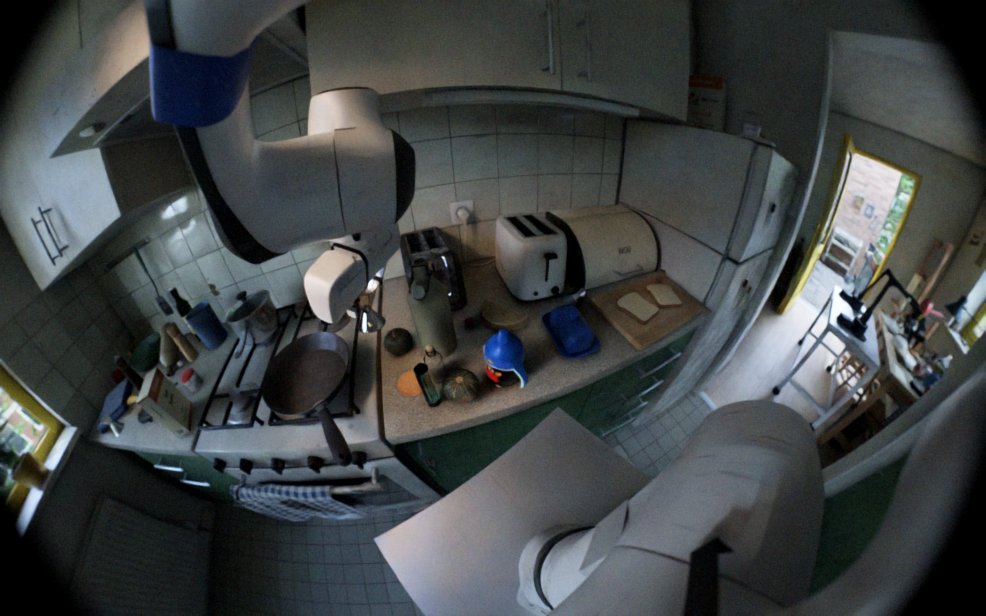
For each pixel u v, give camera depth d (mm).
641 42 374
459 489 357
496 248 835
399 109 571
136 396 305
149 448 225
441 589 208
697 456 88
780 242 633
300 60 329
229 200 101
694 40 601
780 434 60
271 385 436
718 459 75
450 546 271
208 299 637
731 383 1244
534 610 172
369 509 722
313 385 468
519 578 223
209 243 550
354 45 272
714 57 573
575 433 432
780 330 1505
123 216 192
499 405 479
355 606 453
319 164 140
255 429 392
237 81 51
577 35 352
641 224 821
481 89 416
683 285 769
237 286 674
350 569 604
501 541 278
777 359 1268
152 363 442
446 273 639
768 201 432
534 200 899
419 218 808
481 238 921
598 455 387
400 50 305
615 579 53
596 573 66
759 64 399
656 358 685
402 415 462
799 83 286
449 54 334
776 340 1426
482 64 361
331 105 165
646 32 356
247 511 681
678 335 604
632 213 866
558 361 561
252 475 395
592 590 54
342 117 161
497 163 785
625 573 53
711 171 540
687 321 619
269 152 123
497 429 570
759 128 396
